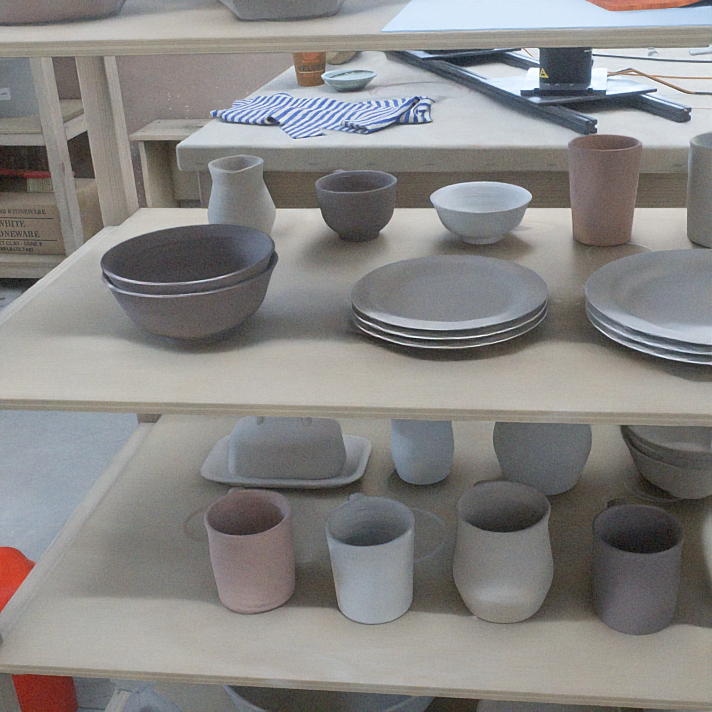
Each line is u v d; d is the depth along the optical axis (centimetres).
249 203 119.4
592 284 95.8
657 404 82.0
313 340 95.7
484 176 144.7
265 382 88.1
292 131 147.6
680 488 117.5
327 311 101.9
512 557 98.7
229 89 329.7
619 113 151.7
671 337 84.4
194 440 138.4
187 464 132.8
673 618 102.4
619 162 111.5
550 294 103.9
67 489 219.6
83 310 104.5
